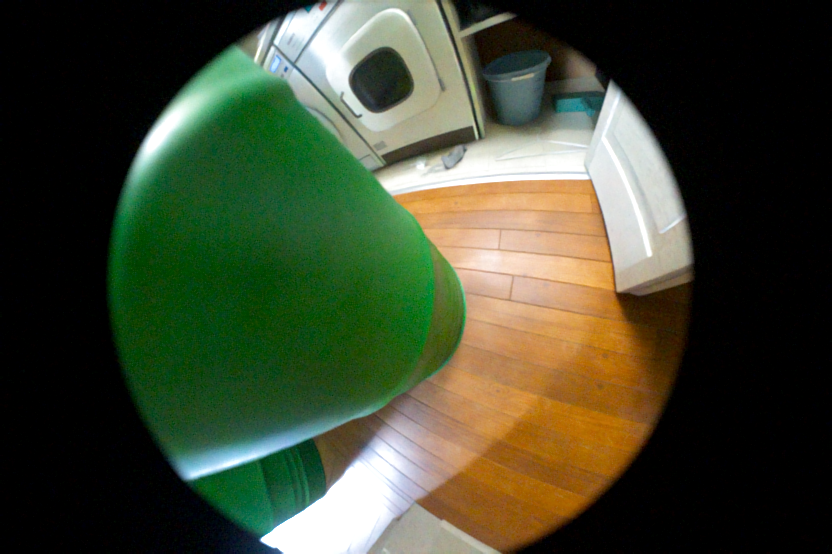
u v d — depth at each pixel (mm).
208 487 262
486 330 457
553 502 204
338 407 135
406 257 195
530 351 376
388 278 158
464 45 310
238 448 67
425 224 683
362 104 544
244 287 62
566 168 405
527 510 225
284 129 76
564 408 286
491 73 445
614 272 292
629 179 203
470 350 466
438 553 213
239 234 59
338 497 529
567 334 334
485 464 334
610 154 236
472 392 426
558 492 210
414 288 205
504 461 313
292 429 101
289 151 78
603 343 276
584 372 286
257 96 55
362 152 884
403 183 835
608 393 237
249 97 50
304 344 91
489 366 424
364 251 132
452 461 381
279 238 75
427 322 236
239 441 66
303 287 88
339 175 118
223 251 54
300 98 546
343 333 116
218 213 50
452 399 449
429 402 483
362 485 495
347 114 632
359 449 558
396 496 415
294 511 417
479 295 496
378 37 286
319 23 248
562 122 427
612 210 275
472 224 567
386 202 189
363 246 131
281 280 77
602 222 326
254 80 52
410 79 413
